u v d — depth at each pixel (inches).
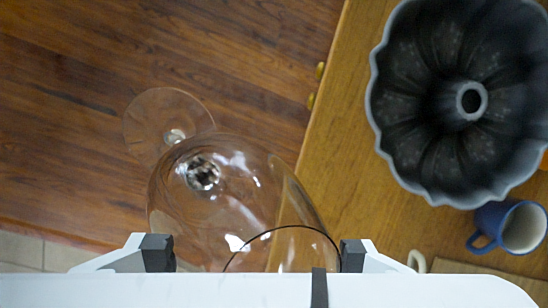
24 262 49.51
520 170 19.80
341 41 17.88
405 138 20.29
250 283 4.43
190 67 44.57
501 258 25.61
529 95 19.66
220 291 4.19
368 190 21.48
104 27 40.84
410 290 4.99
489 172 21.16
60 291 3.67
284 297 4.33
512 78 19.84
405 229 23.06
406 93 19.30
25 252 49.01
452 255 24.62
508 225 24.29
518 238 23.00
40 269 50.40
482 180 21.21
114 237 50.99
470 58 19.24
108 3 39.99
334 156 20.22
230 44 44.50
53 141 44.41
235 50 44.90
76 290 3.73
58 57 40.99
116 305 3.67
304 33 45.79
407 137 20.30
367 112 16.17
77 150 45.46
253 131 49.41
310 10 44.85
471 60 19.30
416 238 23.50
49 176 45.91
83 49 41.25
